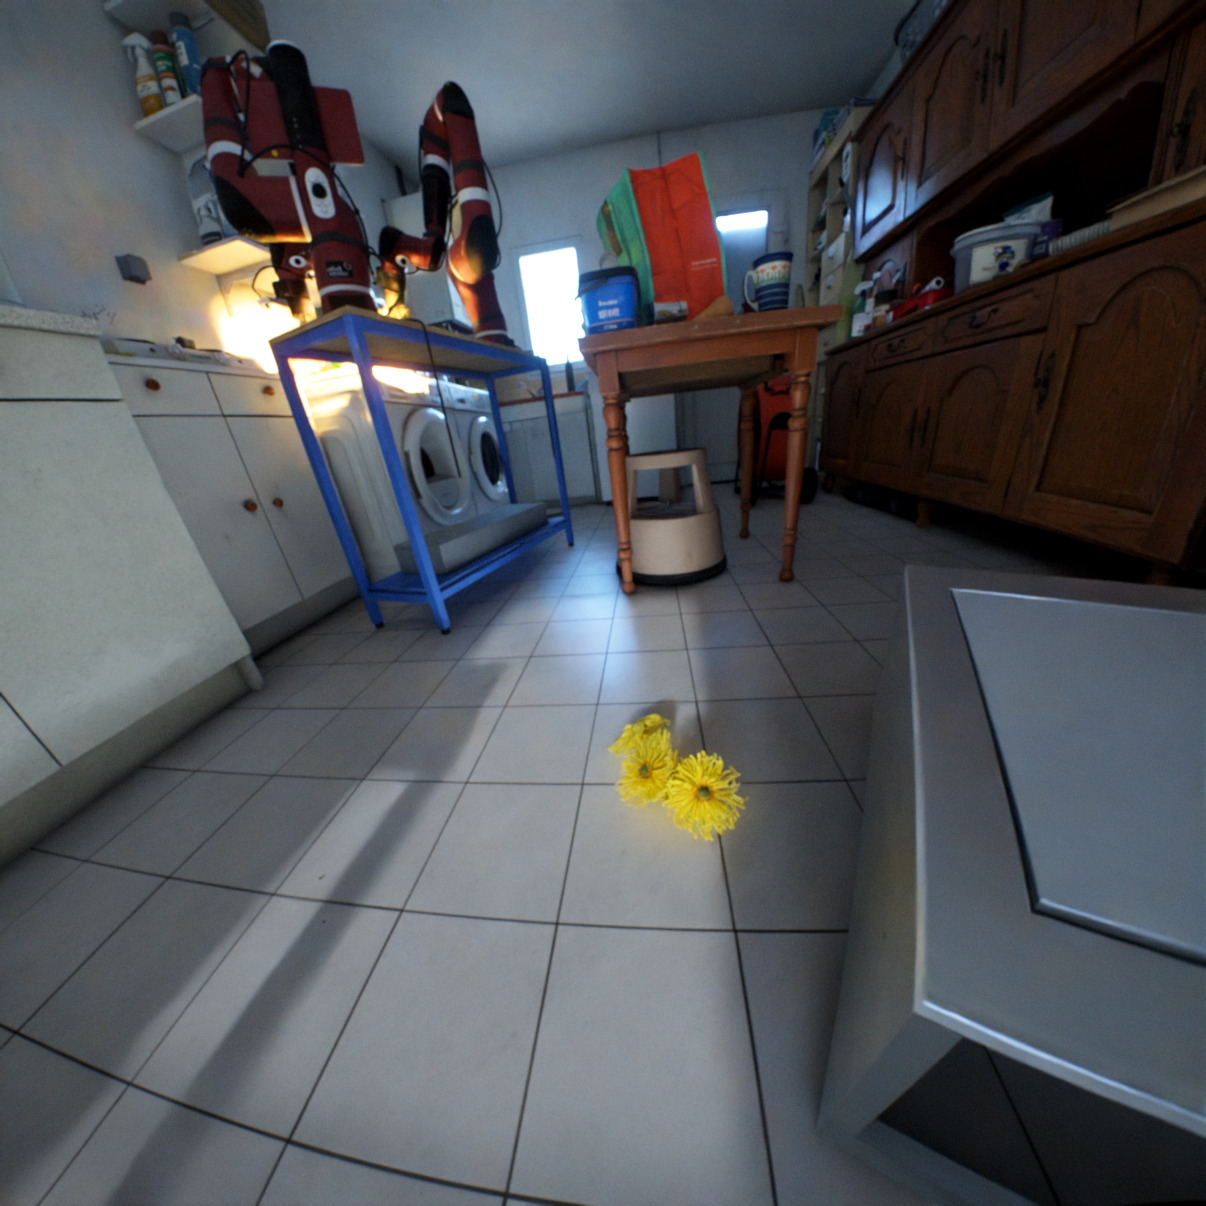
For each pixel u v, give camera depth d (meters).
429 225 1.257
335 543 1.467
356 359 0.872
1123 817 0.198
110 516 0.682
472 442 2.045
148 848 0.560
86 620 0.640
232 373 1.084
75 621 0.624
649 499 3.068
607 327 0.962
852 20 1.709
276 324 1.630
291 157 0.837
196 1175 0.251
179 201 1.217
